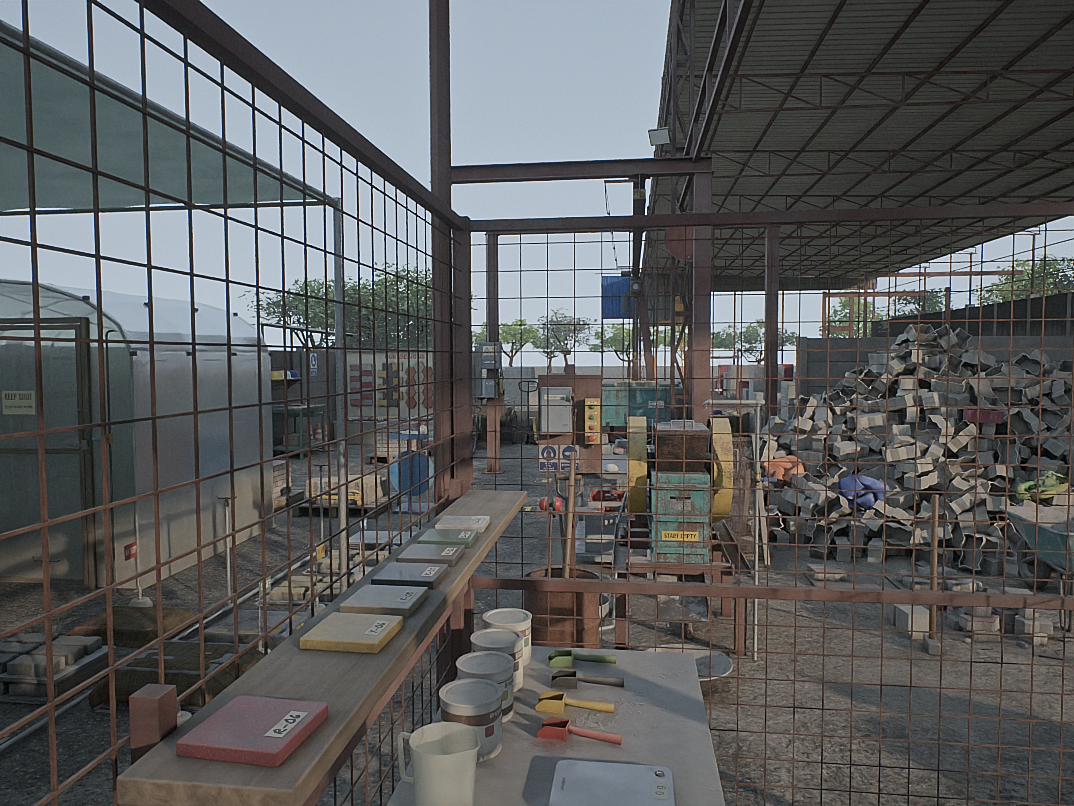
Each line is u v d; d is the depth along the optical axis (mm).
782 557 6396
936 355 7719
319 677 866
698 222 2072
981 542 5986
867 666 4140
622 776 1439
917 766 3129
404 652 954
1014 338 9616
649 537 4776
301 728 718
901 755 3216
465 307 2163
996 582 5663
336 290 4847
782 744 3312
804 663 4185
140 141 3413
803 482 7022
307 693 824
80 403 5528
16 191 4239
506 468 11621
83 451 5544
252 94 976
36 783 3034
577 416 4394
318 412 13402
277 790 641
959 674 4031
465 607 2210
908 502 6686
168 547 5913
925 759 3183
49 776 3084
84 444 5503
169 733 741
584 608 3639
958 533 6351
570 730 1616
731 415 14381
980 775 3060
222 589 5579
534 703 1786
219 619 4936
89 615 5025
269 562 6314
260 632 4209
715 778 1464
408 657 971
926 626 4533
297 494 8859
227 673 3724
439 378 2178
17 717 3595
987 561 5912
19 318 5556
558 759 1536
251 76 972
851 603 5197
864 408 7450
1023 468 7099
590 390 4376
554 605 3612
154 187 4297
